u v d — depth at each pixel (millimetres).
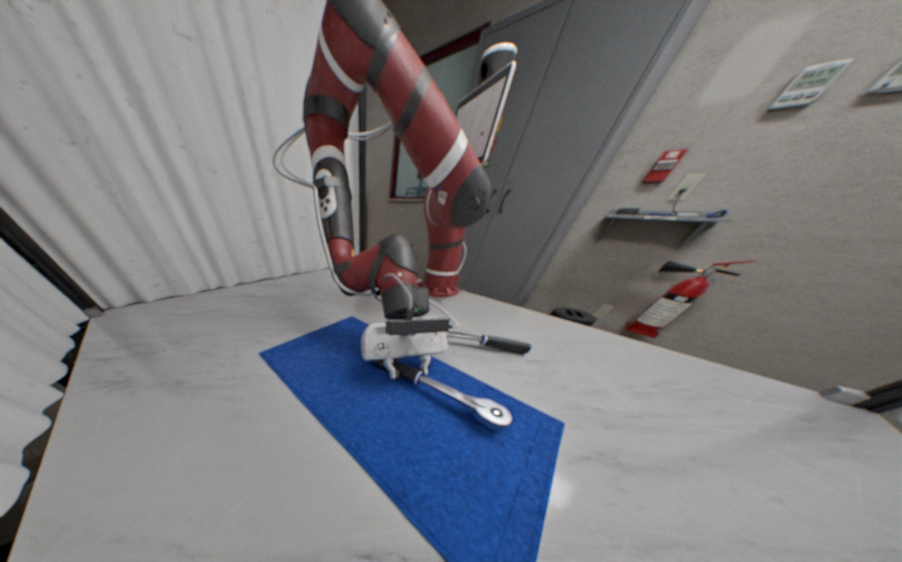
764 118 895
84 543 224
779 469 307
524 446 323
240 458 302
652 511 260
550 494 273
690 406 403
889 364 932
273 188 835
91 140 523
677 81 989
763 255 1024
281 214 907
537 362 506
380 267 398
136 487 268
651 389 439
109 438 322
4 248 483
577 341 591
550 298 1715
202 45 563
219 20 561
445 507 255
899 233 818
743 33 856
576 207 1226
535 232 1300
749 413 392
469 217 535
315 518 246
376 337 387
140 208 625
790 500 274
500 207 1342
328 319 666
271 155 780
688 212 1037
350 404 382
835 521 256
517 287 1505
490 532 236
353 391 409
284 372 449
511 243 1415
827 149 841
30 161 489
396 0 1583
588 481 287
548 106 1050
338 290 888
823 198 883
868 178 815
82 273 619
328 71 365
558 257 1568
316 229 1022
